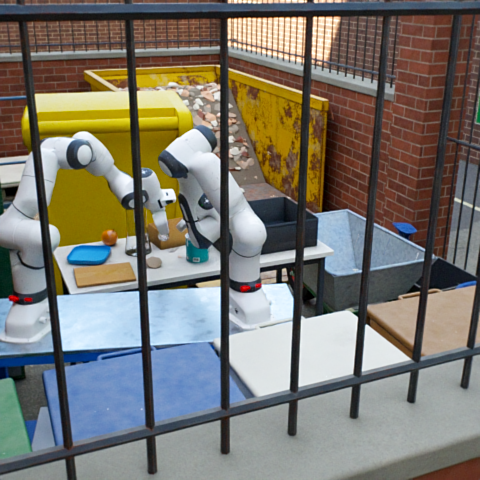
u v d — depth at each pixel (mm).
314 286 3647
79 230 3562
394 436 1160
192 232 2517
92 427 1606
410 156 4479
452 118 4392
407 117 4451
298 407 1236
